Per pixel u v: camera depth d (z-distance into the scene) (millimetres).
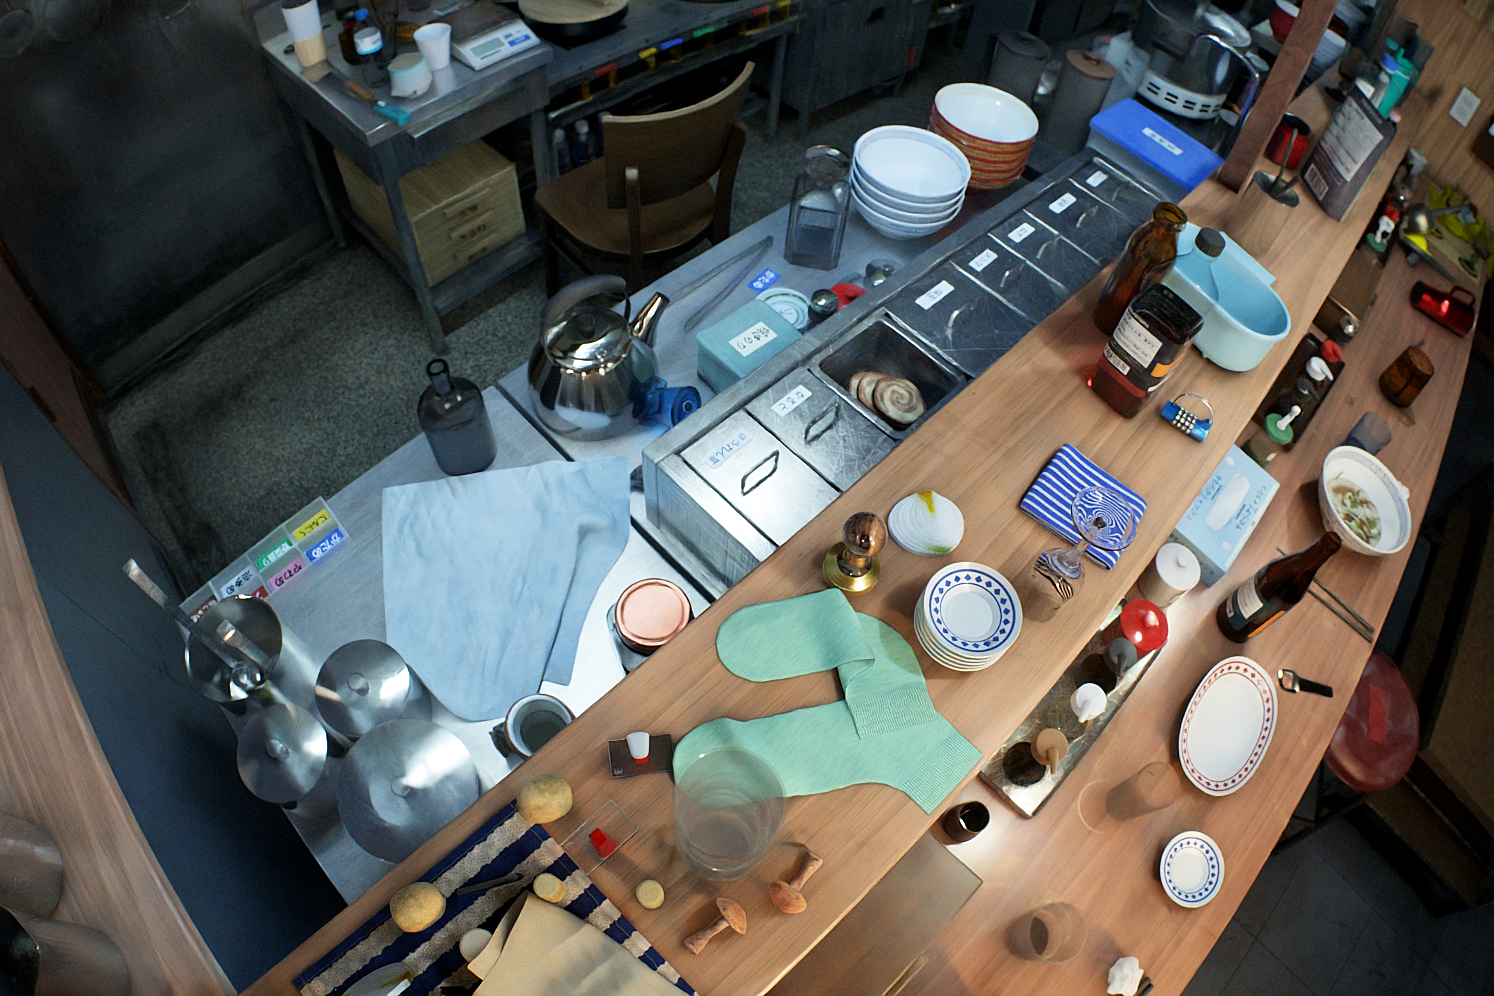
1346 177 1233
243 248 2263
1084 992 862
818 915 692
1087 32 3682
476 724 1000
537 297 2419
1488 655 1547
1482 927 1603
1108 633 1073
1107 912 912
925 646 805
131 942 600
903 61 2904
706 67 2758
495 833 702
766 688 794
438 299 2171
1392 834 1757
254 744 848
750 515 992
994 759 1000
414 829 793
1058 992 862
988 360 1143
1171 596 1096
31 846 579
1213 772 1000
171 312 2191
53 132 1494
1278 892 1686
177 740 1058
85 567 1114
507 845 698
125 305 2034
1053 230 1307
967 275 1232
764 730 771
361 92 1611
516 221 2255
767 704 786
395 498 1146
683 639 812
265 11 1734
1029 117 1460
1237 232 1193
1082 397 1005
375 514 1132
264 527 1980
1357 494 1215
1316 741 1035
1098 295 1103
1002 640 778
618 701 777
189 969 600
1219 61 1658
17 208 1536
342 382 2222
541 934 646
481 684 1023
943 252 1238
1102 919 908
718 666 801
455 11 1752
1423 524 2282
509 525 1139
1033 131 1436
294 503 2022
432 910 627
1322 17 948
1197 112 1807
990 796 981
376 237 2287
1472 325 1493
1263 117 1151
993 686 810
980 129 1520
